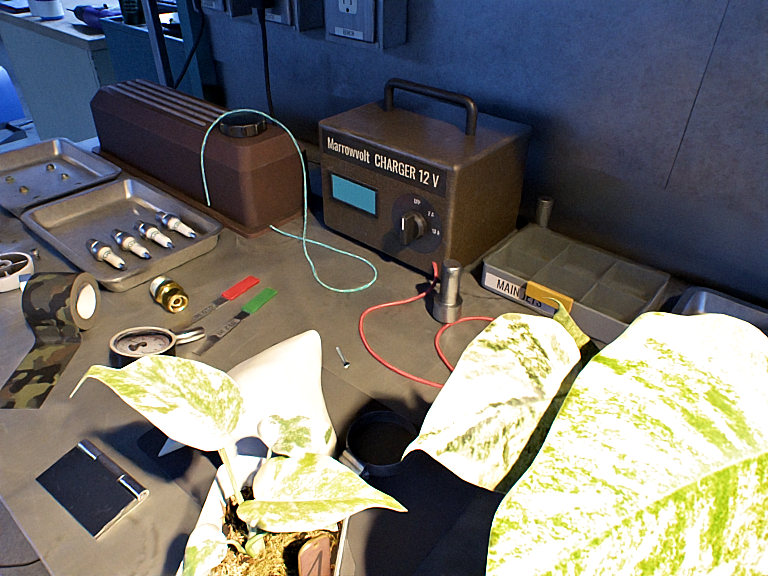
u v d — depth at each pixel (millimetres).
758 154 536
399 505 289
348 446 433
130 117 819
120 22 1410
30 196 797
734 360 231
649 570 218
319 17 813
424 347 550
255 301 602
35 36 1702
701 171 577
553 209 721
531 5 615
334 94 880
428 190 577
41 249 690
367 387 505
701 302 586
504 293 612
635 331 250
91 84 1592
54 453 444
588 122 632
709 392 227
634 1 548
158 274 641
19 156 875
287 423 308
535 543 217
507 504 229
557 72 630
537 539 218
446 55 715
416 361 534
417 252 629
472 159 562
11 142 3316
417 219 593
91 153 861
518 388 256
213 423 266
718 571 225
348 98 864
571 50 609
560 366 264
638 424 227
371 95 830
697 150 570
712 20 513
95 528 388
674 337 243
